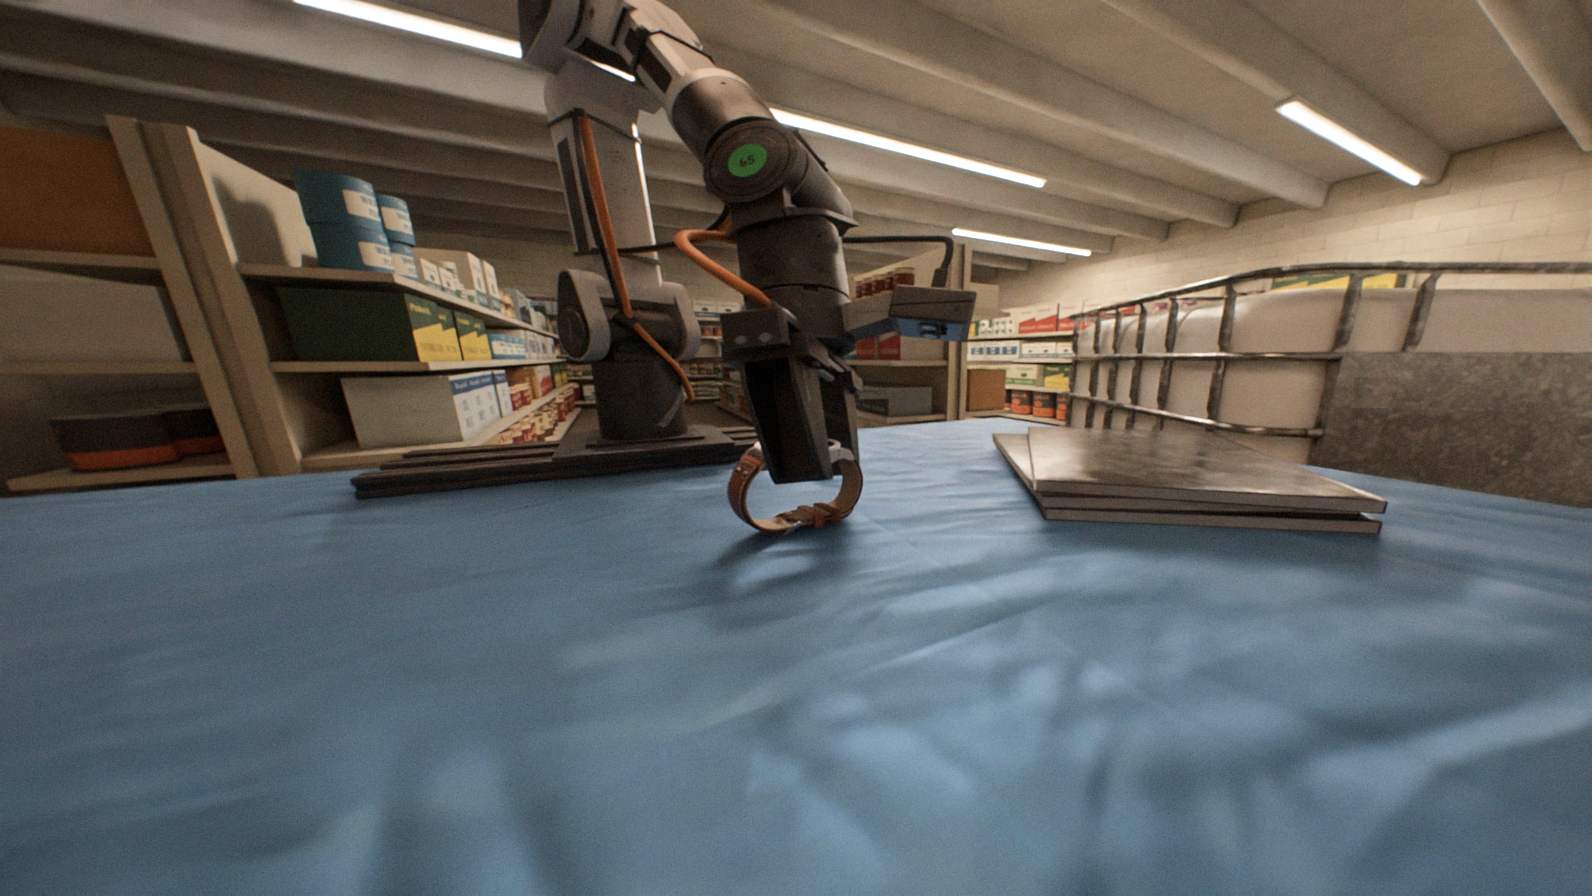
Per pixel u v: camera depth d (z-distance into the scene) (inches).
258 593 7.29
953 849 3.50
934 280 9.73
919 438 21.34
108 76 105.30
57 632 6.25
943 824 3.69
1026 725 4.68
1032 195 198.11
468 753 4.35
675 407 16.35
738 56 108.12
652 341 15.12
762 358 7.81
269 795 3.93
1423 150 151.56
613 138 14.59
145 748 4.40
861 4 88.95
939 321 9.35
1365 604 6.98
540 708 4.90
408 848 3.50
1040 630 6.31
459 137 134.39
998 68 106.24
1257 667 5.56
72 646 5.95
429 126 130.93
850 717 4.78
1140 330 56.76
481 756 4.31
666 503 11.80
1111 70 115.78
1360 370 37.04
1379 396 37.57
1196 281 238.16
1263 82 105.38
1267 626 6.41
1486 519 10.67
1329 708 4.91
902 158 165.90
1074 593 7.30
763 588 7.46
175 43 106.03
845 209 11.45
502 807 3.82
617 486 13.36
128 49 105.39
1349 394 37.51
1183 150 143.41
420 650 5.87
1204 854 3.46
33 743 4.45
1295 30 101.46
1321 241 194.93
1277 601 7.07
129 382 137.24
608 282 14.66
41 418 115.27
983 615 6.68
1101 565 8.29
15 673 5.44
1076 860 3.42
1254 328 40.55
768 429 8.37
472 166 159.70
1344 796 3.92
